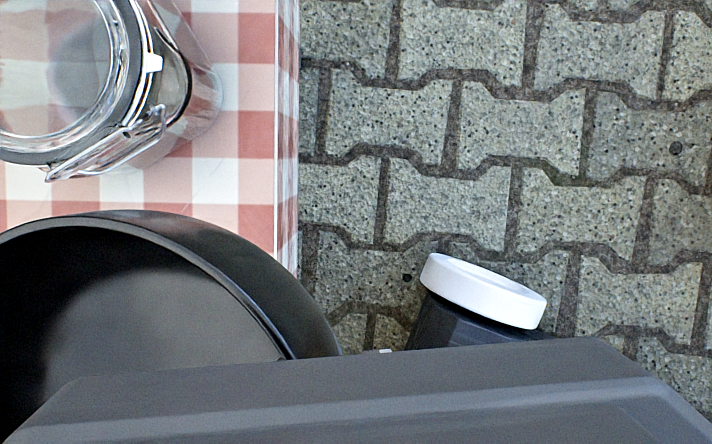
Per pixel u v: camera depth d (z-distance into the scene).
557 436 0.089
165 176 0.483
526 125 1.204
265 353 0.211
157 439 0.096
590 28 1.186
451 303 1.134
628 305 1.231
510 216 1.222
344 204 1.224
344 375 0.110
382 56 1.198
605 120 1.200
